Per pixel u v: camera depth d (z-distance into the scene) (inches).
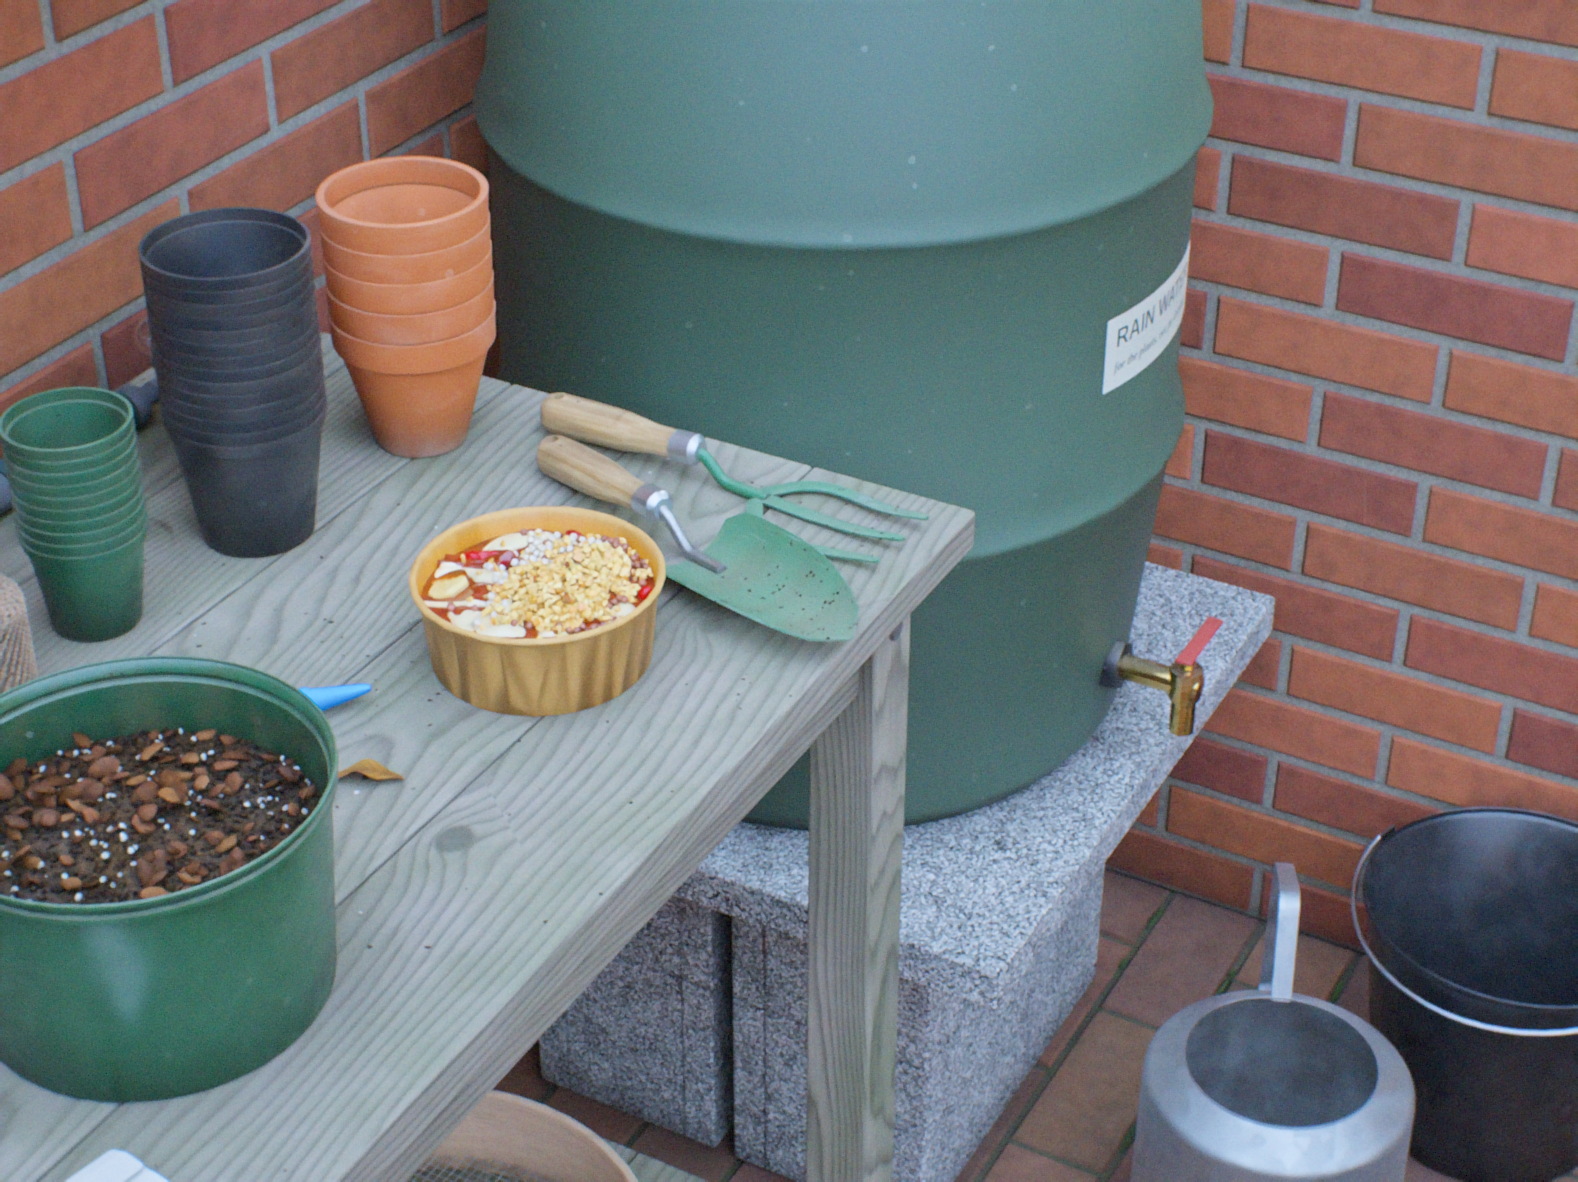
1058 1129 96.78
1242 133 90.63
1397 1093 85.92
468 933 53.80
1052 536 78.59
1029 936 80.50
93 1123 49.27
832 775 70.34
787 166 71.00
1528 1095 90.96
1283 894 89.30
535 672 59.35
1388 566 95.89
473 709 60.43
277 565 65.62
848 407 74.58
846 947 73.18
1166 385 81.62
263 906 48.44
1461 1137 93.15
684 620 63.51
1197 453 97.79
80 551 60.88
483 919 54.17
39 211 70.46
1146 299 77.75
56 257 71.68
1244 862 105.79
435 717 60.17
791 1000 90.07
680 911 90.72
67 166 71.13
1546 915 98.00
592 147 73.37
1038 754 84.90
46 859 49.54
